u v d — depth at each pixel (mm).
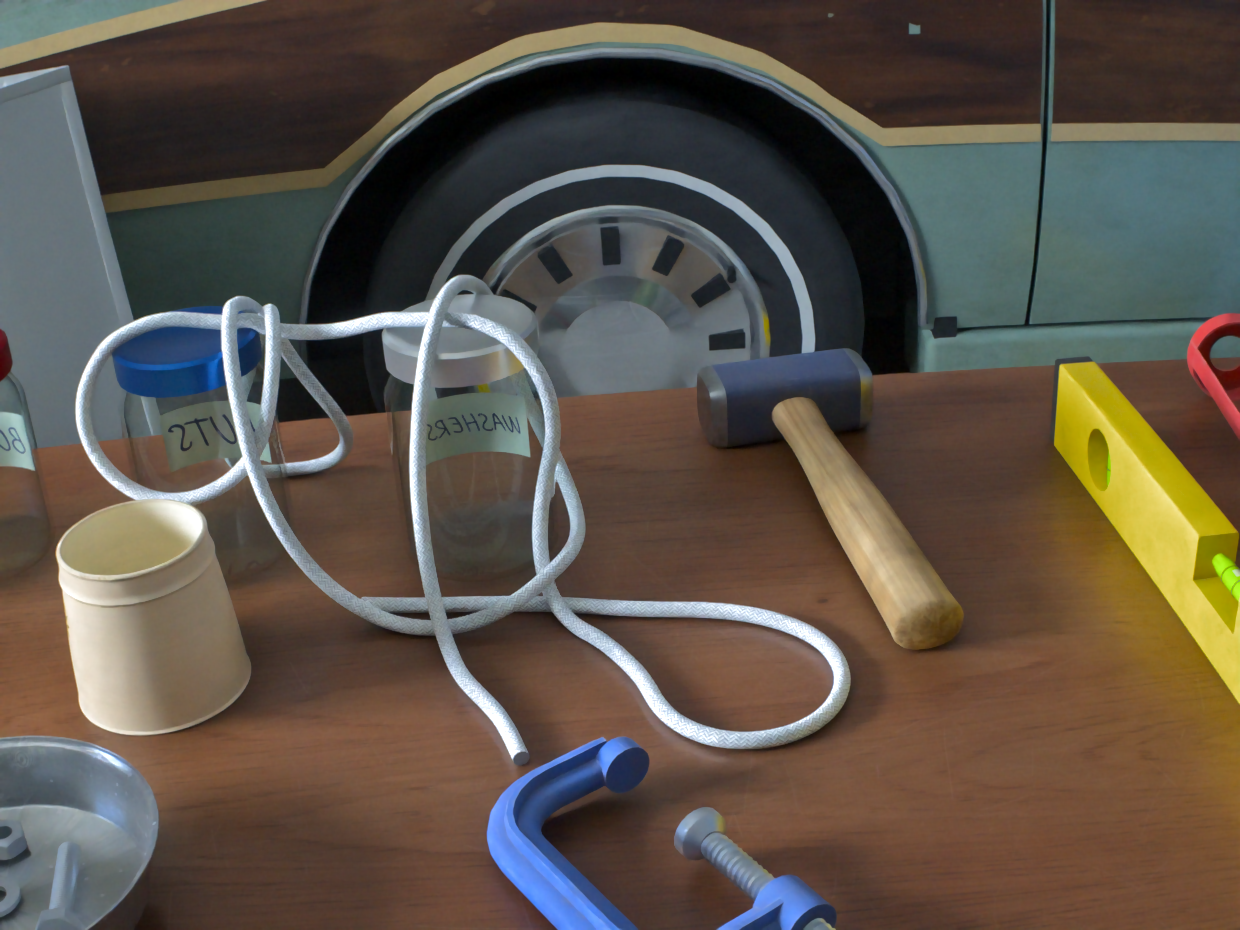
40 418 1685
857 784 739
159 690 785
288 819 740
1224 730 753
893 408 1026
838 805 728
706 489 956
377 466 1001
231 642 808
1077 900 670
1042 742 755
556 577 852
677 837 687
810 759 755
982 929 661
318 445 1028
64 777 730
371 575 902
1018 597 851
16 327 1644
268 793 756
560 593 877
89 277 1685
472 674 823
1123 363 1066
